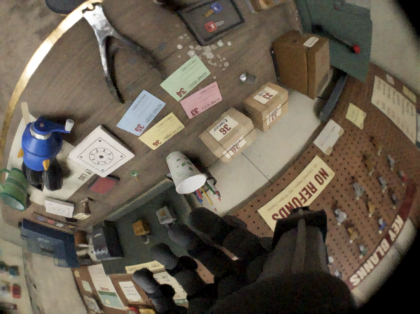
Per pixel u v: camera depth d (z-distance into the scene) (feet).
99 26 0.510
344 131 0.886
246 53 1.007
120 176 1.292
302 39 0.787
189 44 0.824
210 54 0.919
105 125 0.945
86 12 0.417
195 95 1.079
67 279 1.088
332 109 1.083
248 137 1.245
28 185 0.862
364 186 0.445
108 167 1.077
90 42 0.587
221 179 1.601
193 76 0.977
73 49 0.563
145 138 1.140
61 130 0.614
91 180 1.181
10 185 0.531
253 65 1.107
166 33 0.729
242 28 0.846
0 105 1.795
